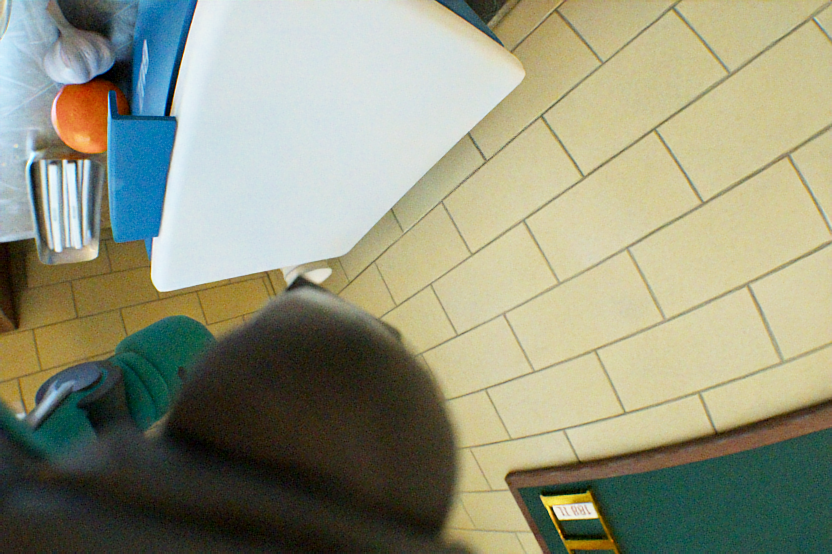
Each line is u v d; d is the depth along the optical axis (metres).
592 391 0.433
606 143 0.366
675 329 0.351
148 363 0.083
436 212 0.551
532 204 0.444
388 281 0.656
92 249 0.456
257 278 0.976
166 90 0.168
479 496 0.609
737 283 0.299
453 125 0.299
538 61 0.393
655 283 0.360
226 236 0.284
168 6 0.154
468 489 0.625
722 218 0.299
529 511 0.510
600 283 0.404
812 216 0.239
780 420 0.271
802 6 0.198
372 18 0.157
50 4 0.178
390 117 0.247
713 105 0.281
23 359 0.512
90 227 0.432
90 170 0.352
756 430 0.285
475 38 0.209
